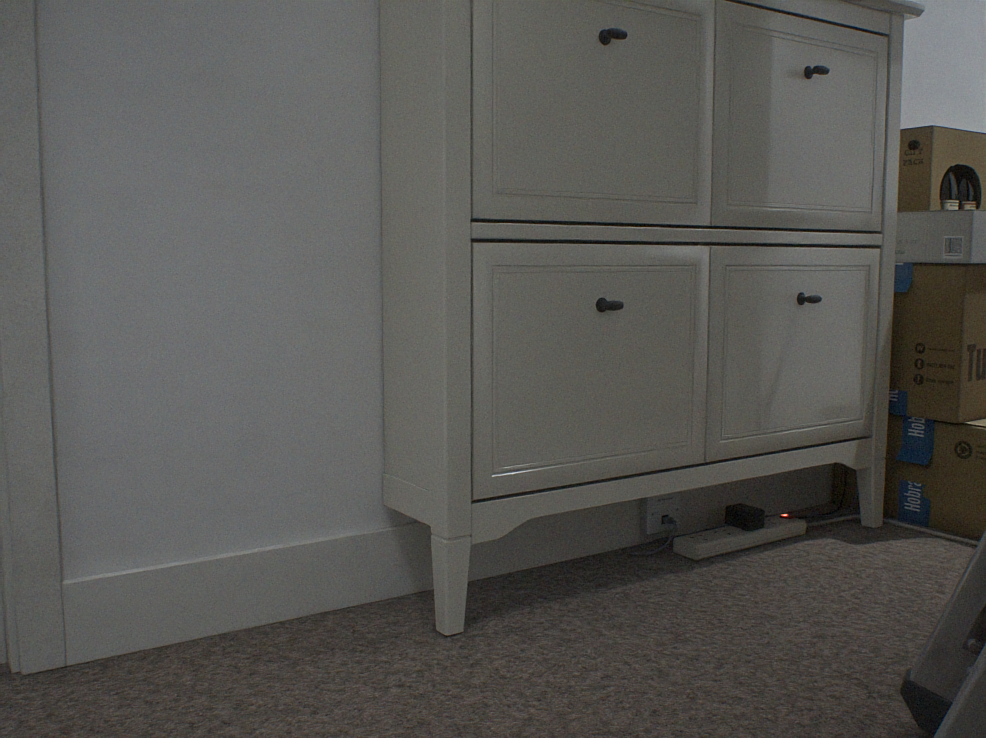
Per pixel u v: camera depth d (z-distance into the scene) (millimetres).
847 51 1713
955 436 1844
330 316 1422
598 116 1412
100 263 1236
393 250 1423
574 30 1373
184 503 1326
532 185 1358
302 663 1261
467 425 1333
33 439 1194
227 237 1325
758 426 1671
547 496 1427
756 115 1596
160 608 1306
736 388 1631
